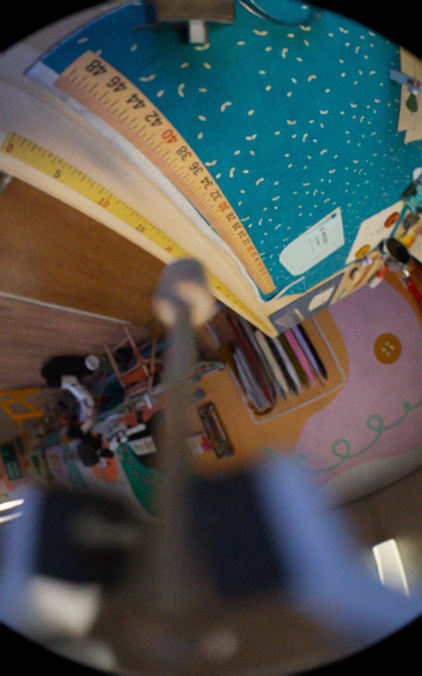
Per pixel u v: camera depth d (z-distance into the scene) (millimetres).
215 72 57
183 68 50
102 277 1316
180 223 196
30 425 4579
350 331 1747
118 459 3103
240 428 2169
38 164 76
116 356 2718
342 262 469
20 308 1114
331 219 269
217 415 2286
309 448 1784
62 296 1268
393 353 1497
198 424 2472
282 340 1641
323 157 149
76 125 66
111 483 3175
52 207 686
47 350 1769
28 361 1748
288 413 1950
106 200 135
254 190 183
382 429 1443
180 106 81
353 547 797
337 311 1829
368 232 351
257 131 114
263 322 703
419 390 1291
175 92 68
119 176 121
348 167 165
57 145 72
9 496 4451
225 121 101
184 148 114
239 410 2203
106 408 3361
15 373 1802
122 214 156
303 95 76
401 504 876
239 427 2176
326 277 531
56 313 1387
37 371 2037
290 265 377
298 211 234
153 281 1624
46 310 1294
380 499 1150
